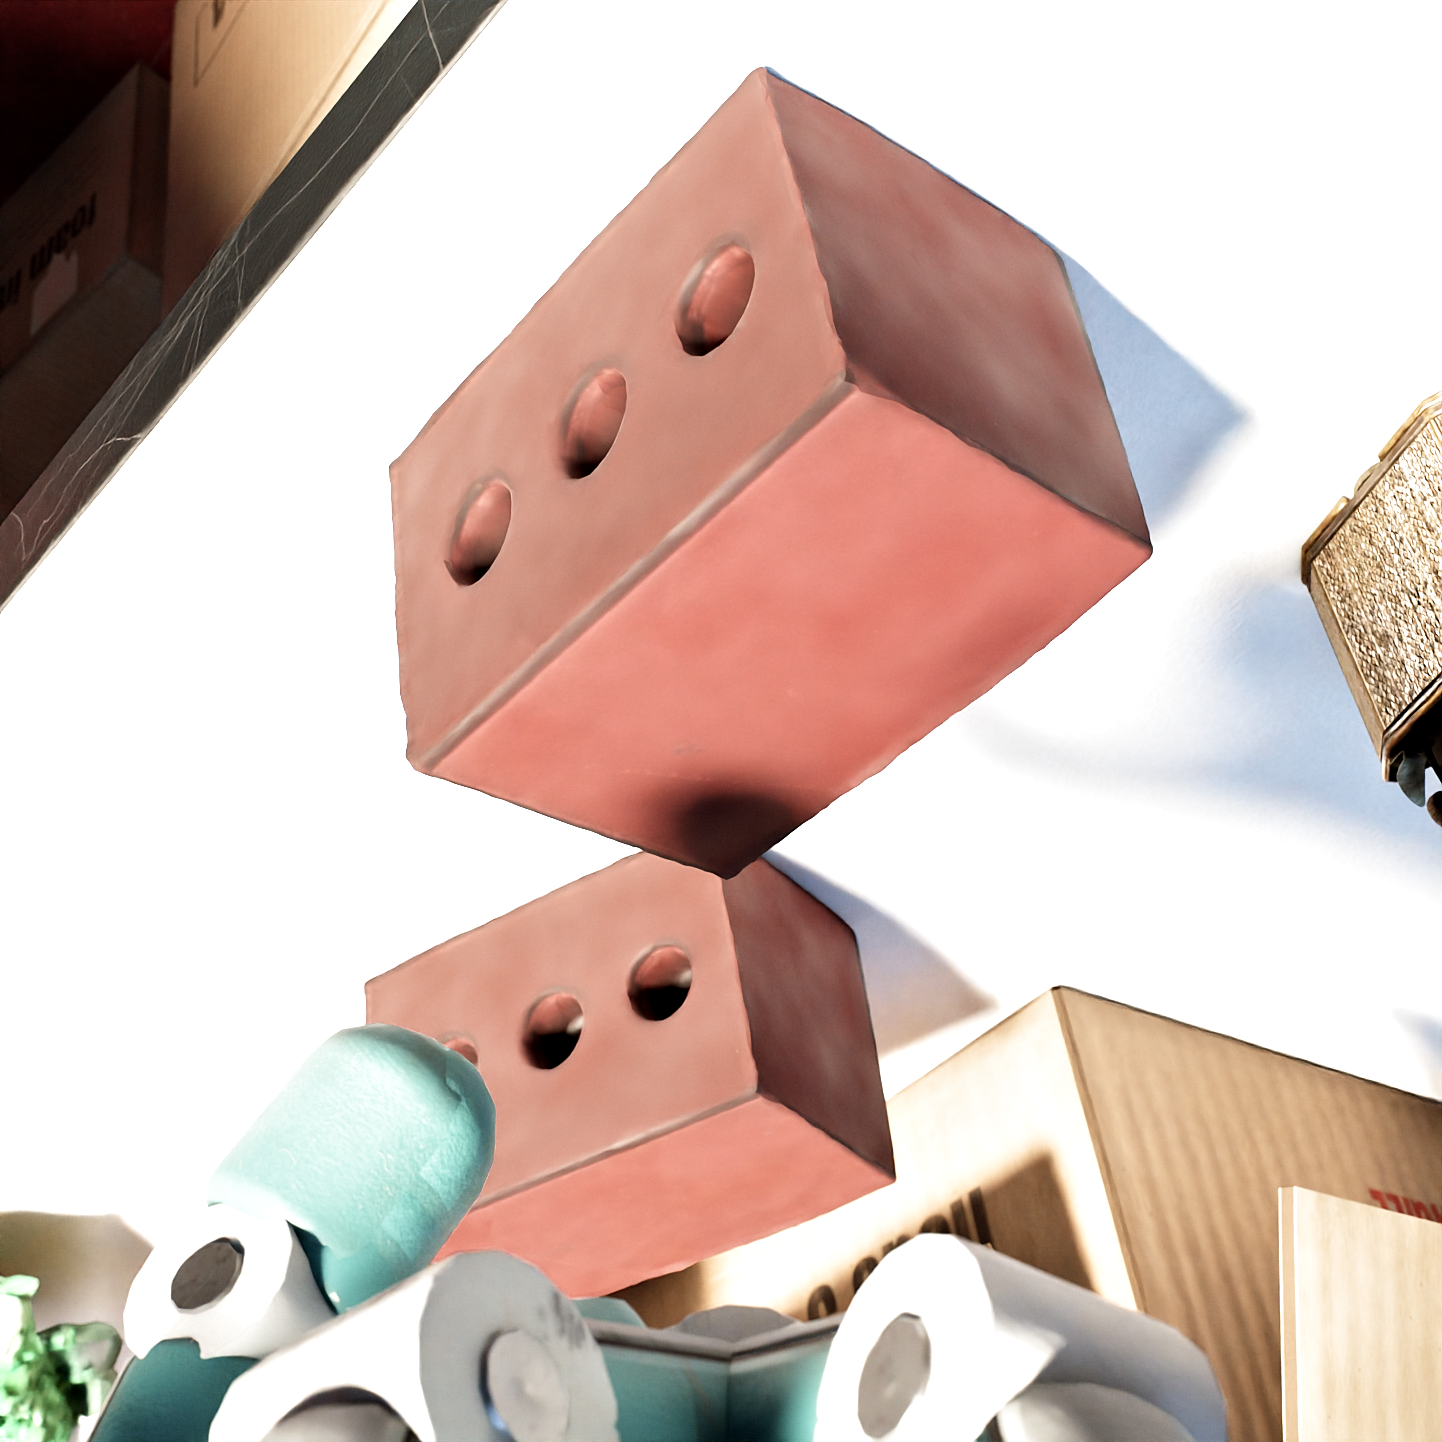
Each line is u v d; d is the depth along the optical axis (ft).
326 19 3.047
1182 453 0.936
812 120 0.733
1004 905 1.236
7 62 3.943
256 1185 0.559
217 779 1.022
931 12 0.730
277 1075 1.269
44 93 4.008
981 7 0.731
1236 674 1.081
